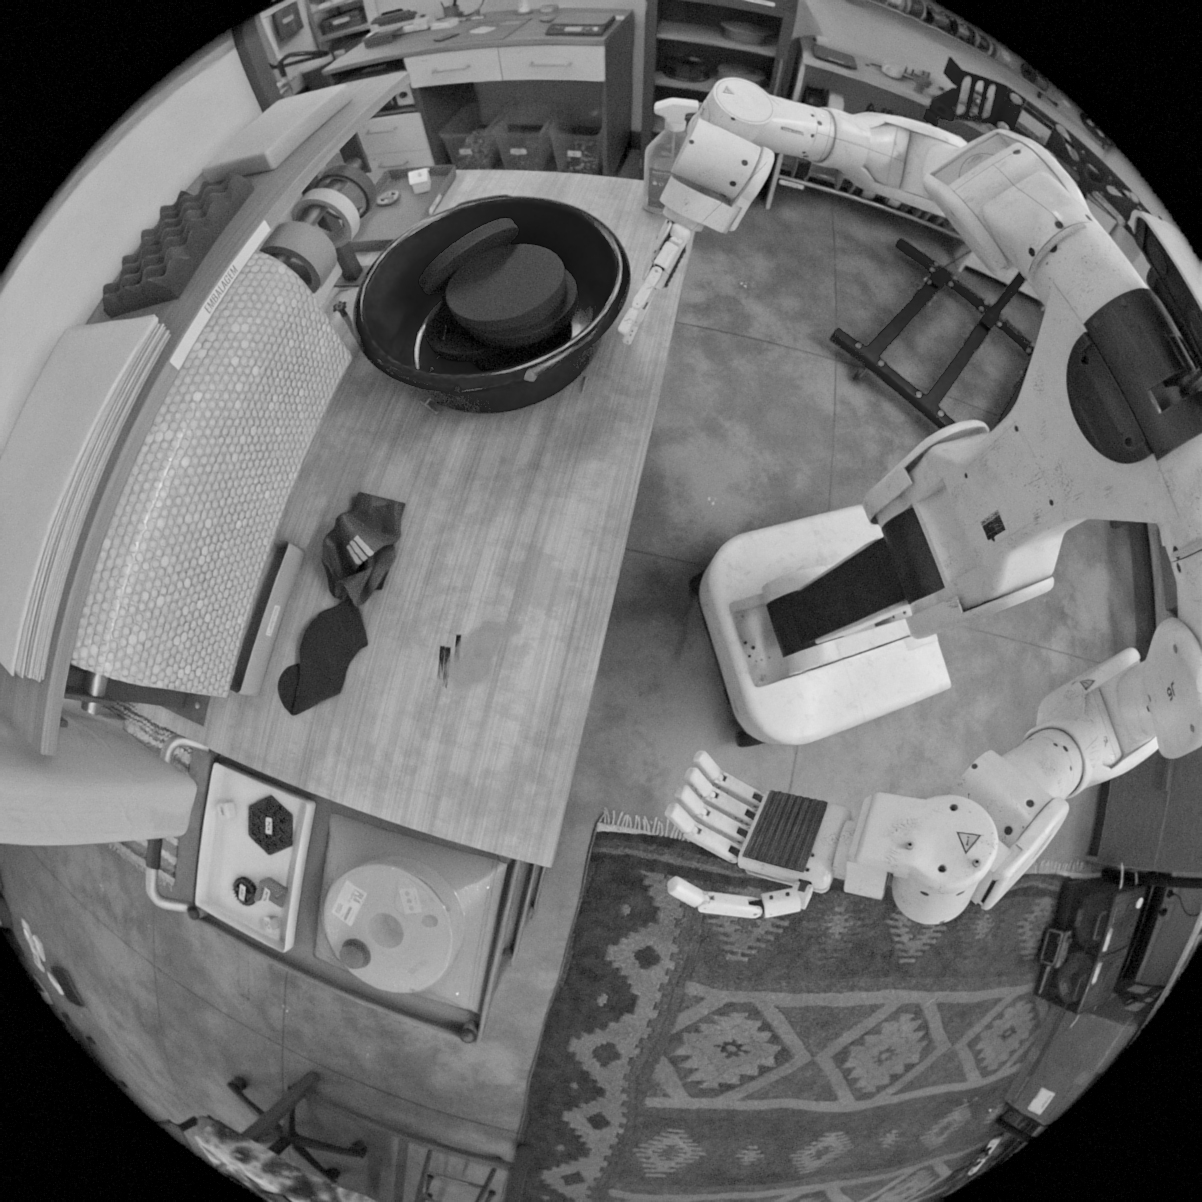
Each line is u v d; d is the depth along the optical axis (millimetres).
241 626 534
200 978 1302
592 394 754
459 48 1252
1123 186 694
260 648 642
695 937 1368
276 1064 1231
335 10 2033
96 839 348
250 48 300
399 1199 970
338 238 598
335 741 644
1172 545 240
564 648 669
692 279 1908
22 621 241
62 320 314
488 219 718
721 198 523
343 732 647
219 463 447
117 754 422
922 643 1163
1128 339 222
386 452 739
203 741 642
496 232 614
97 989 1217
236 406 449
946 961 1305
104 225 306
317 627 666
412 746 642
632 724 1524
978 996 1260
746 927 1371
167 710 652
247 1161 560
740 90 426
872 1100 1183
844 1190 1044
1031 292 1846
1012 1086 1097
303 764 636
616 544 700
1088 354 262
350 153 546
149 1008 1236
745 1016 1302
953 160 350
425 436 743
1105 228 1233
